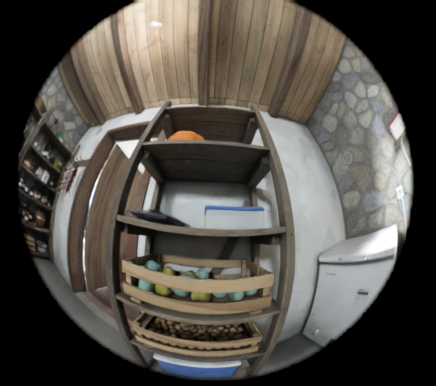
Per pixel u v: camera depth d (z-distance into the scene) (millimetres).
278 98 908
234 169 567
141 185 662
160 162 525
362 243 201
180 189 680
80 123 842
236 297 237
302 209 653
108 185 1052
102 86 592
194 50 559
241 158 484
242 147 422
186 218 605
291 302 342
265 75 765
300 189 725
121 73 525
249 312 178
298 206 663
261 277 232
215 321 151
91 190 781
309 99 849
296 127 1141
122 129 966
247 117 601
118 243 255
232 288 218
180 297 250
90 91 529
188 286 216
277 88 859
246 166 538
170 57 596
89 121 987
